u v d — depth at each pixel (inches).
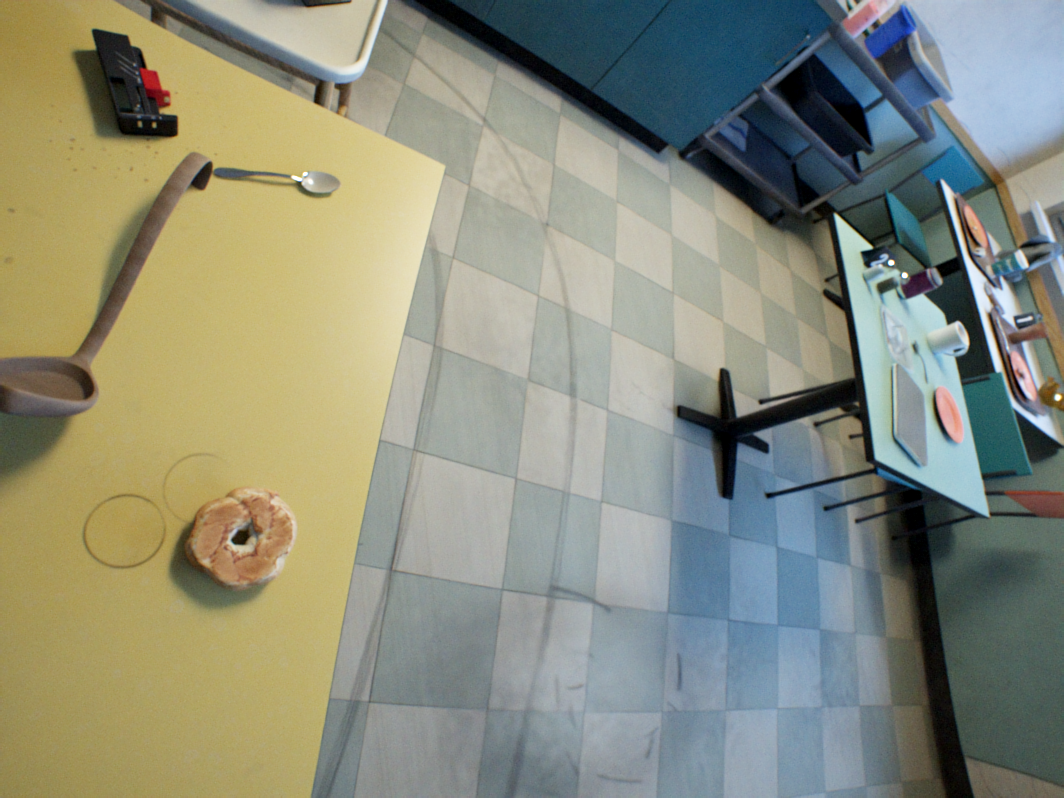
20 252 16.94
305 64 24.82
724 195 102.62
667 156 95.41
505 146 73.40
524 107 78.11
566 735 54.38
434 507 53.94
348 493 20.95
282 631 18.30
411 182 26.56
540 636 56.06
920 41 83.64
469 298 63.00
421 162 27.25
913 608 101.27
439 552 52.91
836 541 91.16
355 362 22.54
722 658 68.97
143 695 15.59
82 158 18.70
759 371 91.21
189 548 16.68
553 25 71.52
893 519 105.70
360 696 45.25
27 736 14.08
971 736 89.02
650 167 91.16
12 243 16.89
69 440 16.35
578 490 63.77
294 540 18.51
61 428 16.31
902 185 114.56
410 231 25.74
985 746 87.26
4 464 15.31
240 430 19.40
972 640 92.61
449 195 65.69
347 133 25.34
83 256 17.91
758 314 96.34
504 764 50.08
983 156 104.57
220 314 20.06
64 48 19.42
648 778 58.03
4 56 18.34
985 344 79.28
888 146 106.05
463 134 69.88
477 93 73.65
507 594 55.44
